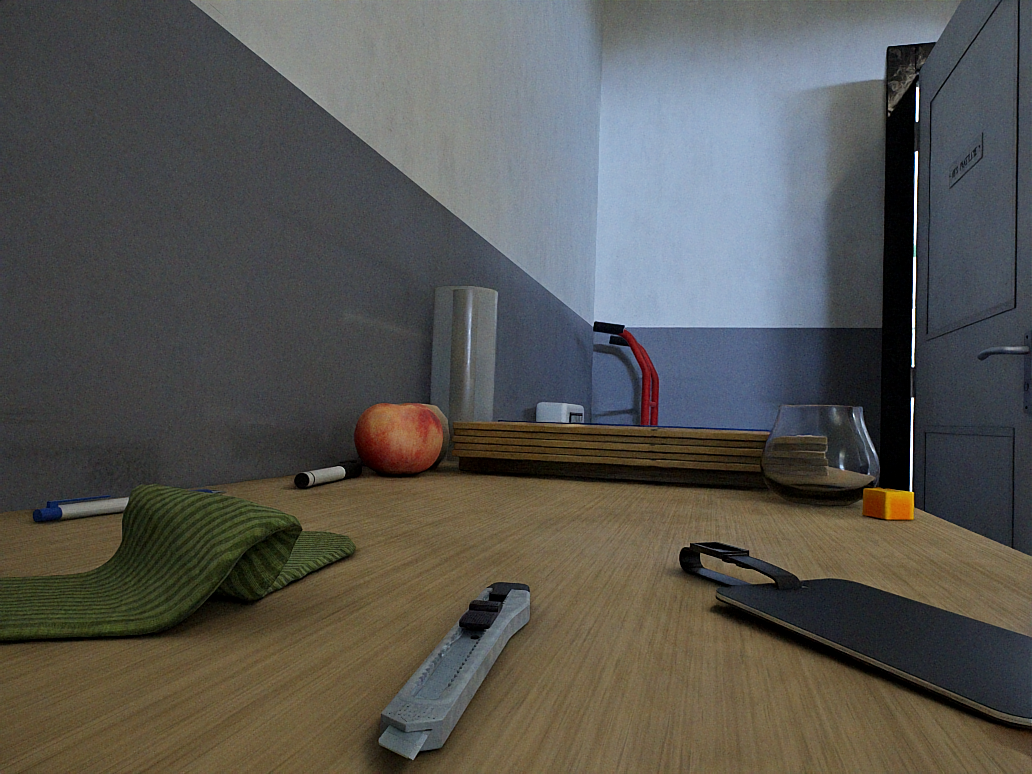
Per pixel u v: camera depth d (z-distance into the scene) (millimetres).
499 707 170
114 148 512
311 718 161
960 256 1898
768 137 2464
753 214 2467
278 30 699
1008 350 1469
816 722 168
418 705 153
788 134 2448
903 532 479
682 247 2526
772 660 211
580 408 1730
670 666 203
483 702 173
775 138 2458
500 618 218
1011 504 1530
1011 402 1553
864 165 2380
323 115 782
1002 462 1592
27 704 163
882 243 2356
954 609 279
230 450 645
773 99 2465
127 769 136
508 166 1483
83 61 485
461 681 166
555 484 730
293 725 157
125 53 519
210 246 612
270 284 696
